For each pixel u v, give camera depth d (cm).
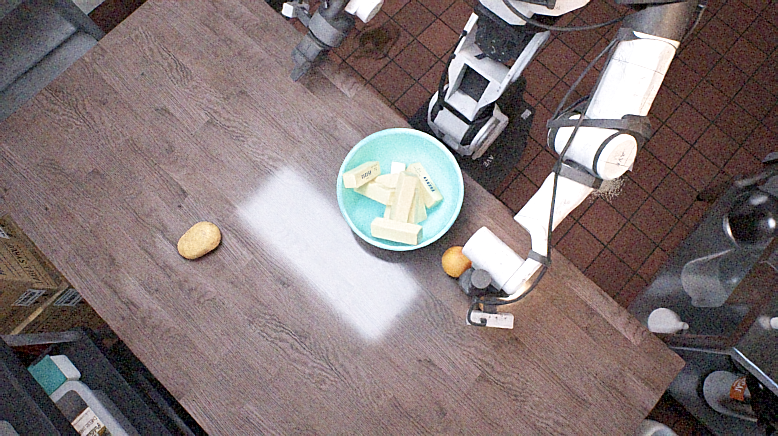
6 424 94.6
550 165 200.7
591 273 190.1
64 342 132.4
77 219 112.5
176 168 115.5
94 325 180.8
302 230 112.0
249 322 107.0
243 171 115.4
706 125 205.1
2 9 183.0
